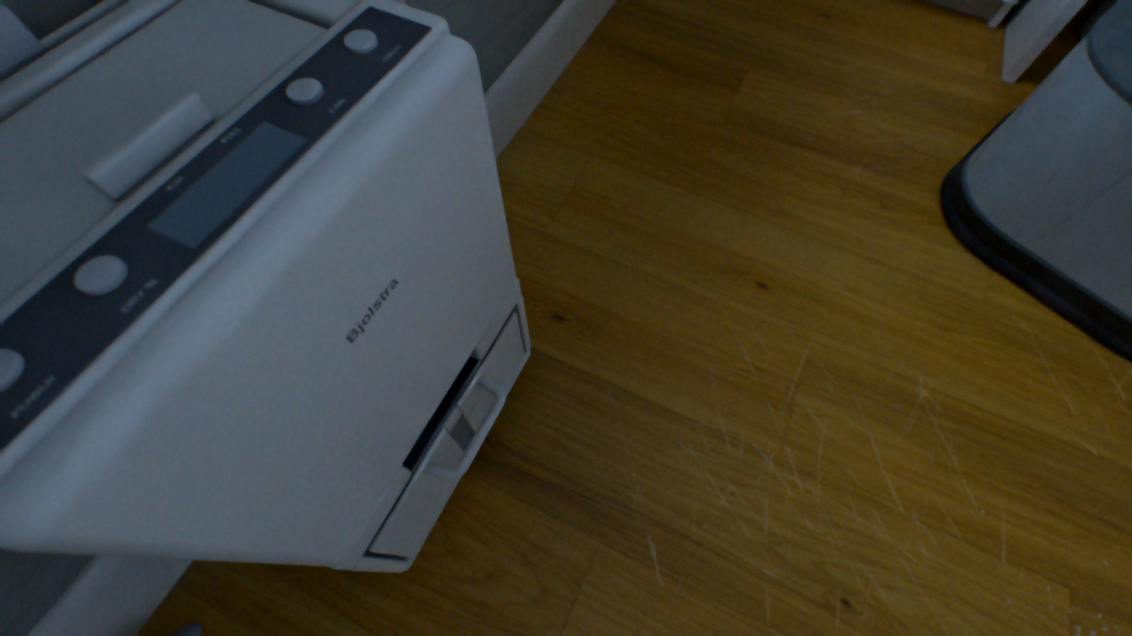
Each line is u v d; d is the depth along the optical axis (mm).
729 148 943
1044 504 660
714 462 669
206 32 280
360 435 344
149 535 211
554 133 943
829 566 615
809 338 761
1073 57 675
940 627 589
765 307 784
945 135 983
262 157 232
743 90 1022
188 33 279
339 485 344
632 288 790
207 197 220
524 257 810
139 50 271
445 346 417
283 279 225
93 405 183
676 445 677
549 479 650
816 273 818
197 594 575
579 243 827
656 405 702
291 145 236
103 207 222
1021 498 663
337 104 251
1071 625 596
